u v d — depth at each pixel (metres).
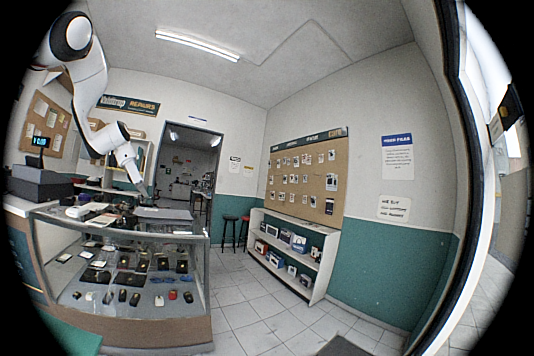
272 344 0.680
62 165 0.721
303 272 1.634
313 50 1.288
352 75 1.340
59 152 0.630
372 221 1.088
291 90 2.198
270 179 2.499
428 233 0.650
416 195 0.789
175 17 0.776
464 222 0.331
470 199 0.304
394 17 0.494
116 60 1.065
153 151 1.827
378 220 1.042
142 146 1.718
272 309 1.102
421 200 0.748
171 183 6.786
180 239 0.540
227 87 2.253
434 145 0.668
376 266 0.951
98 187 1.174
